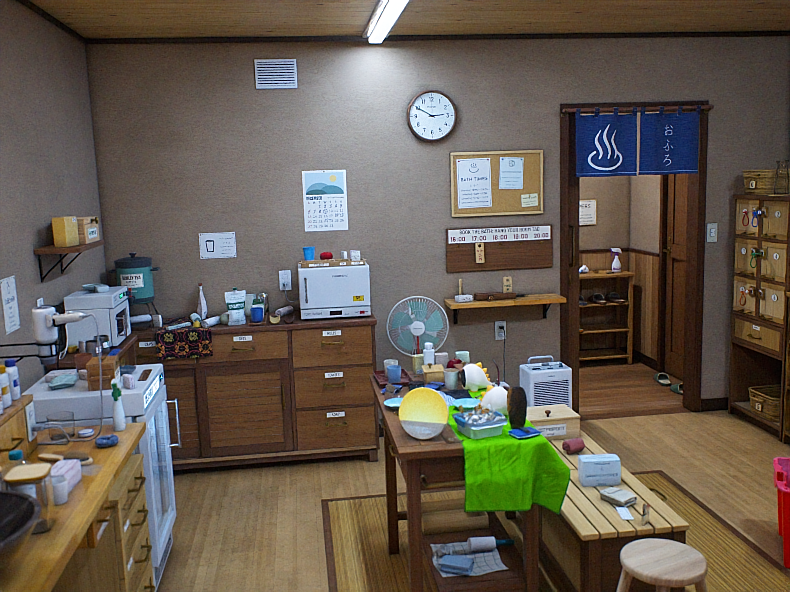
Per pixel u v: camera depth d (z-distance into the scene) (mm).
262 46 4428
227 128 4469
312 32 4336
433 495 3947
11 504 1862
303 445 4357
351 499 3931
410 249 4718
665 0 3815
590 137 4726
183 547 3477
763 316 4634
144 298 4313
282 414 4325
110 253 4484
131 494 2614
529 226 4781
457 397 3091
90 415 2879
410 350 4813
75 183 3964
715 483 3976
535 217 4795
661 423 4931
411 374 3523
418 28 4325
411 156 4636
